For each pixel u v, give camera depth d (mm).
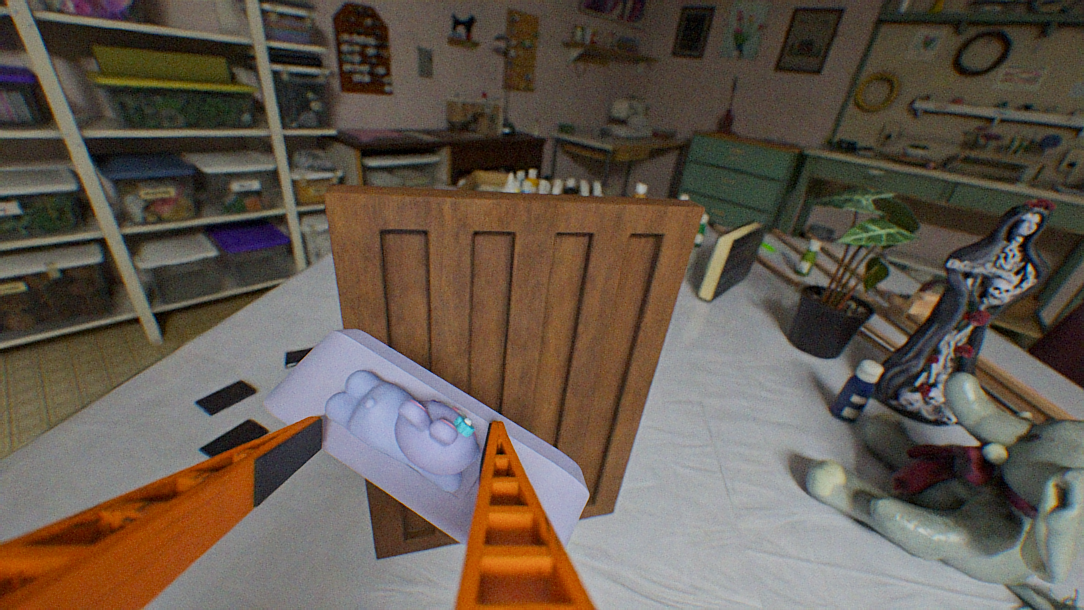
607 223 278
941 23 2695
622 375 365
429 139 2239
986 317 593
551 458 160
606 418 389
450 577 382
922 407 652
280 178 1806
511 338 303
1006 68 2573
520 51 2783
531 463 157
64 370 1535
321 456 478
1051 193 2184
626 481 496
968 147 2774
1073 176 2525
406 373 169
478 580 69
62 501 403
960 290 598
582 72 3377
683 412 613
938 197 2479
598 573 400
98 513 83
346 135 2074
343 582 369
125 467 440
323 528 408
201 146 1830
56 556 69
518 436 163
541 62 3028
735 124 3683
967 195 2397
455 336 289
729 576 412
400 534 377
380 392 144
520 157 2728
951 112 2778
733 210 3504
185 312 1925
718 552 432
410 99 2427
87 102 1547
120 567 74
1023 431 399
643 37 3772
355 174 2022
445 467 131
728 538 446
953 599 419
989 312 591
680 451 547
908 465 476
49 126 1357
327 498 435
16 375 1489
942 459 458
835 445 590
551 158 3512
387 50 2180
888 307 958
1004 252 571
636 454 534
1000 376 716
